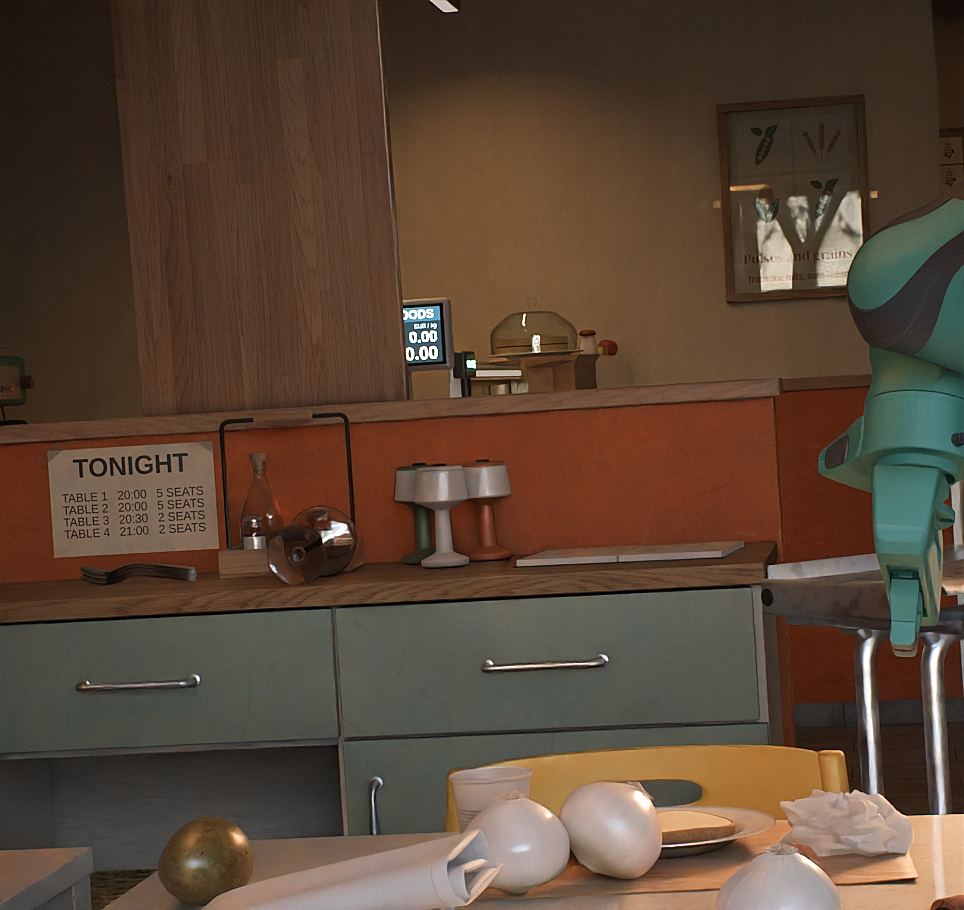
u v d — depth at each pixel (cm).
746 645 360.1
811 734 843.3
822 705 860.2
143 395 429.0
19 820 403.2
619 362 830.7
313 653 369.1
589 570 363.6
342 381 424.1
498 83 869.8
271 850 240.0
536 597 365.3
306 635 369.1
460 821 218.9
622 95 863.9
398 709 367.6
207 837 212.5
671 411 404.8
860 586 296.1
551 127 867.7
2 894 226.9
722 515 404.2
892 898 201.1
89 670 373.9
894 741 816.4
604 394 405.0
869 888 205.4
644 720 362.5
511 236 870.8
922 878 208.2
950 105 1241.2
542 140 868.3
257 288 424.8
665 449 405.1
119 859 418.2
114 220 890.5
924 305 190.2
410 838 241.7
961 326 192.3
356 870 195.6
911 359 202.2
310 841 243.6
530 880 208.0
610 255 866.2
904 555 191.6
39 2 891.7
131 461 417.5
